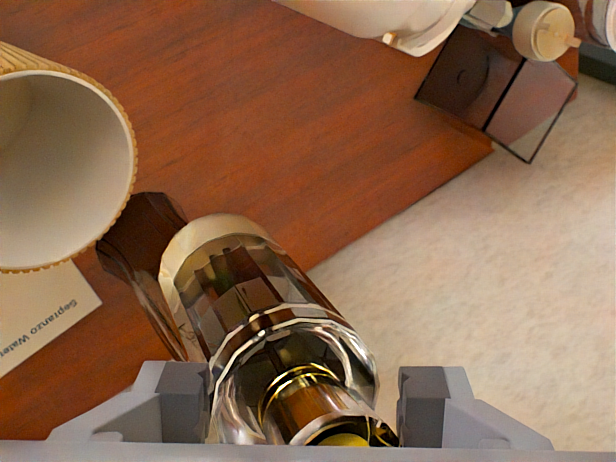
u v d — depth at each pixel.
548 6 0.502
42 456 0.132
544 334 0.581
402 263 0.667
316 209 0.649
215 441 0.564
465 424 0.165
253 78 0.559
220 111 0.555
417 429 0.172
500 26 0.516
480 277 0.637
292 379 0.182
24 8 0.449
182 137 0.546
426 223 0.699
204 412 0.183
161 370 0.179
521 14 0.511
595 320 0.582
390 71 0.631
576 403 0.532
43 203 0.433
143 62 0.505
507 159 0.747
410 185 0.703
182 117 0.539
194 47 0.522
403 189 0.700
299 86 0.585
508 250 0.654
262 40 0.550
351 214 0.675
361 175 0.662
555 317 0.591
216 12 0.520
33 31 0.457
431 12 0.453
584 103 0.791
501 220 0.684
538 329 0.586
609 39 0.589
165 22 0.502
